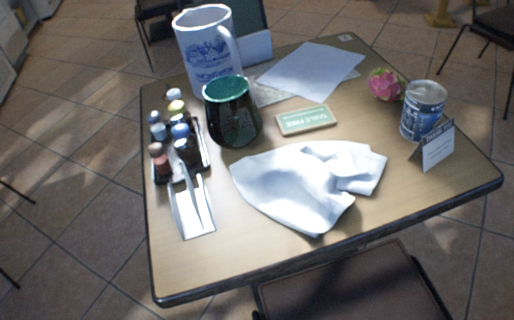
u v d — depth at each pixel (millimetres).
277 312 778
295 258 596
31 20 3934
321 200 631
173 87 1037
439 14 2592
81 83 2686
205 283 583
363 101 872
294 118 840
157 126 848
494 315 1088
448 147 700
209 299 1300
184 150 744
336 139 788
